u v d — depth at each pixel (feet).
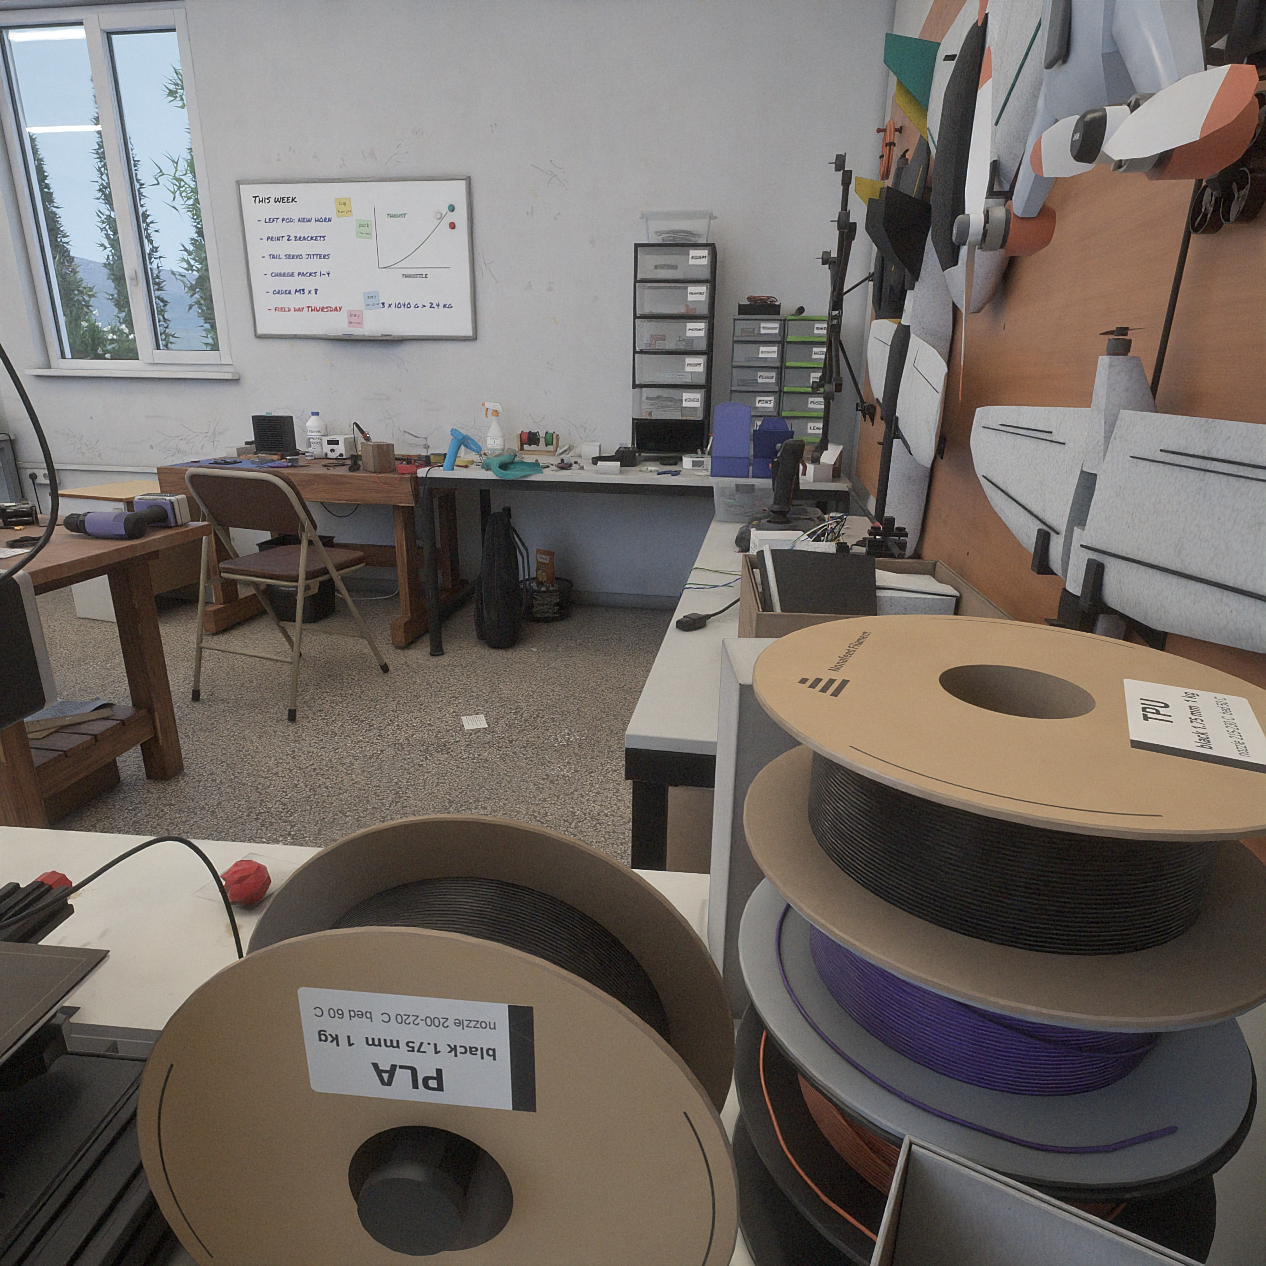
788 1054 1.004
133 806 7.022
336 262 12.142
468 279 11.906
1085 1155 0.866
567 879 0.964
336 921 1.011
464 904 0.926
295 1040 0.810
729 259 11.297
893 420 5.038
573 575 13.089
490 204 11.586
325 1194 0.874
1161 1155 0.868
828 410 8.936
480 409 12.511
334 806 7.072
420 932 0.759
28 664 0.761
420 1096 0.817
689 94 10.767
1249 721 0.930
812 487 9.467
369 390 12.706
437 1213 0.788
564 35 10.794
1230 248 1.964
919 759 0.826
